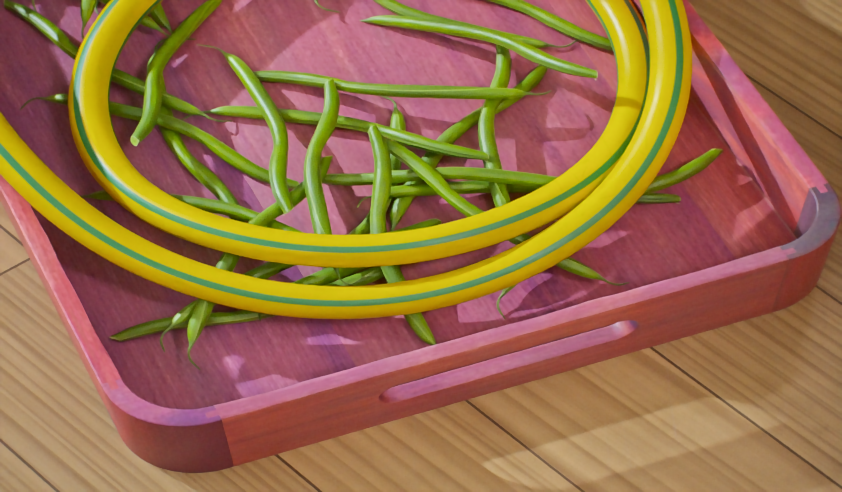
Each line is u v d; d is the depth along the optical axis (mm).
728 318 965
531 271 945
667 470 933
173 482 932
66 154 1017
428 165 980
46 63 1048
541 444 940
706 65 997
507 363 939
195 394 944
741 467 933
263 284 937
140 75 1043
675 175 988
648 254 982
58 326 977
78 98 1000
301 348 957
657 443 940
